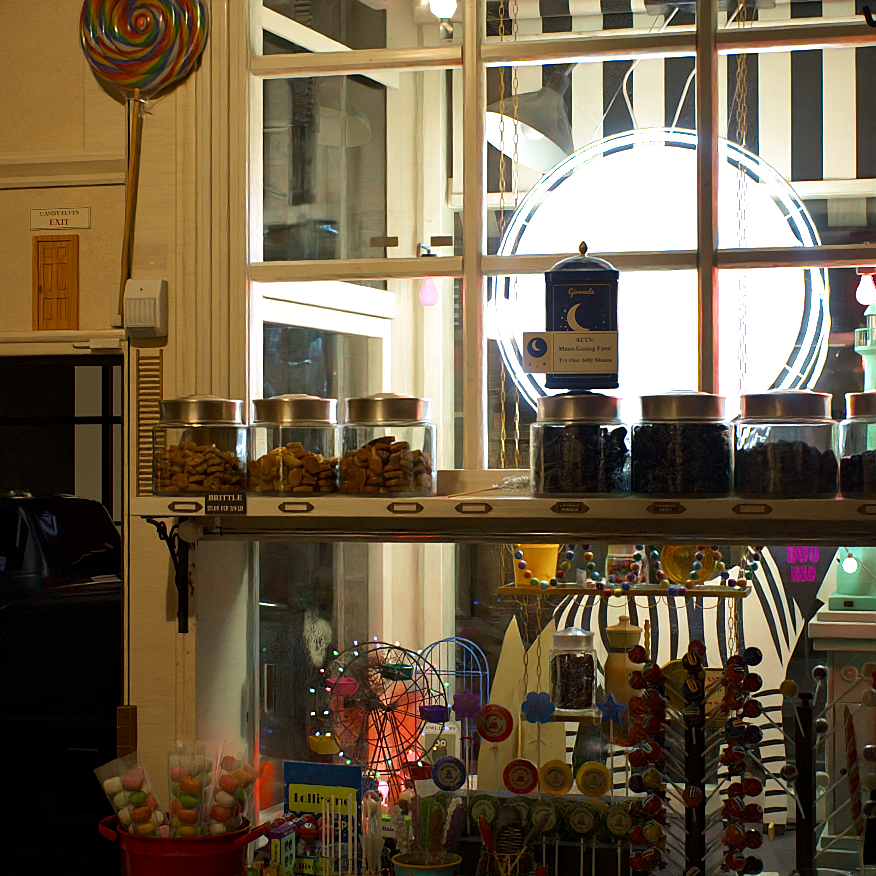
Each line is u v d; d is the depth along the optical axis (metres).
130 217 3.207
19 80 3.342
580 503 2.834
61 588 7.326
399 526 3.112
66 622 7.012
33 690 6.933
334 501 2.932
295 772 3.281
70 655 6.950
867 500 2.733
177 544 3.202
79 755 6.800
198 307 3.205
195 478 3.013
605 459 2.880
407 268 3.118
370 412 2.953
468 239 3.092
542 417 2.911
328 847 3.005
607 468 2.874
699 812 2.888
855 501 2.737
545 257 3.061
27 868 6.845
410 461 2.967
